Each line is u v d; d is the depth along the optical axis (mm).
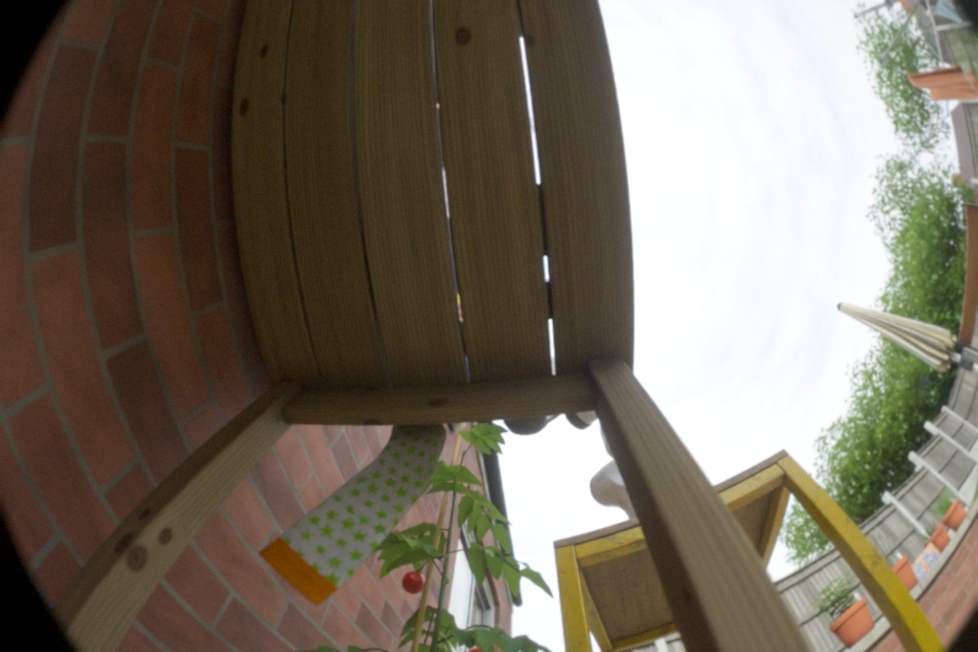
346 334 400
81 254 129
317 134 333
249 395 404
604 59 312
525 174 352
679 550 142
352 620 483
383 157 345
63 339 107
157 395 233
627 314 393
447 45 308
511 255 375
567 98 327
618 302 389
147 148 200
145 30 119
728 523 149
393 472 339
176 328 276
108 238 165
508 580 520
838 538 214
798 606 2006
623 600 454
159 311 249
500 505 2640
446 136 340
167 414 243
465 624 1513
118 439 162
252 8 263
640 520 208
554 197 358
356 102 325
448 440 1618
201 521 191
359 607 528
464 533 1934
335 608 449
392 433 406
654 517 180
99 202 145
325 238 368
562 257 376
